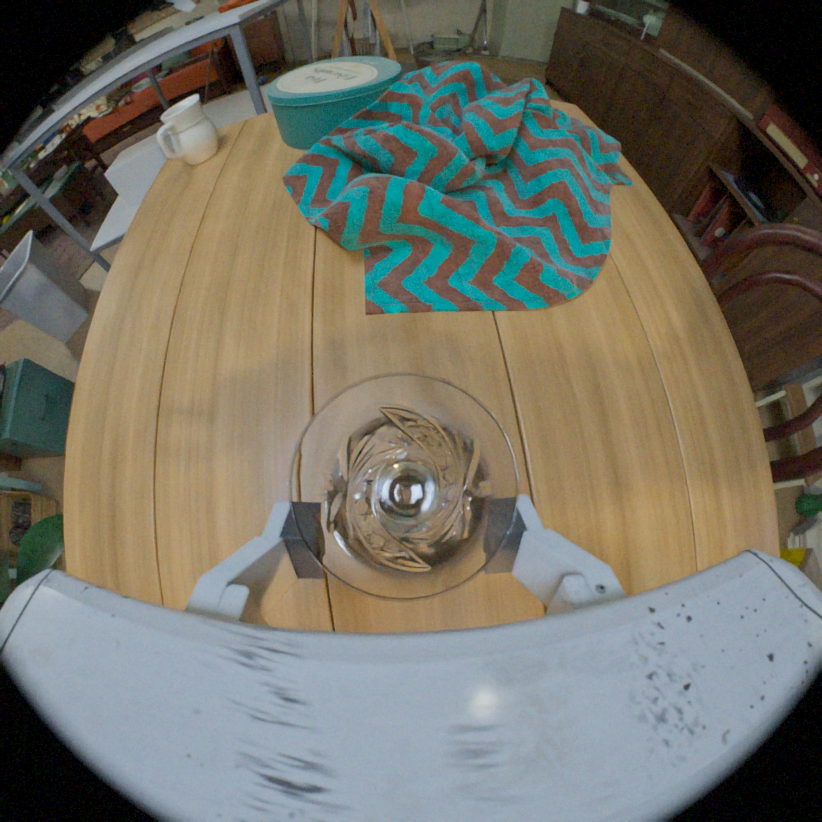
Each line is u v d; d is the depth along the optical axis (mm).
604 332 242
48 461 937
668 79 776
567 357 235
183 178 319
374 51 972
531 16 1484
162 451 215
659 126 1005
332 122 279
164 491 206
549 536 78
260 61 1776
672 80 759
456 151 228
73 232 870
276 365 234
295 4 1432
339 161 269
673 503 202
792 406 751
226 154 329
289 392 228
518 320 244
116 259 279
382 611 186
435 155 226
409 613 186
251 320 245
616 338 241
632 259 268
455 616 185
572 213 252
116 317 253
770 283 253
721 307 343
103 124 1512
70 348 1102
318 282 255
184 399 227
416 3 1608
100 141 1679
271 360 235
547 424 221
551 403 225
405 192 206
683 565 187
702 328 247
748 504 197
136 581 184
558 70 1542
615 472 210
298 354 236
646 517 200
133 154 858
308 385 229
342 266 259
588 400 226
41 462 934
